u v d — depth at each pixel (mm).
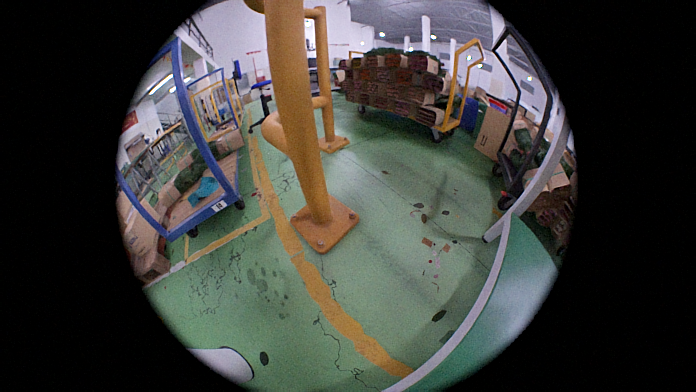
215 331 158
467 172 794
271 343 211
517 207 252
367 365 169
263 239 529
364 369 156
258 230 562
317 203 443
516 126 434
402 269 426
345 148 1043
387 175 800
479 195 632
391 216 599
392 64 802
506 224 278
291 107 235
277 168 908
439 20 4823
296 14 108
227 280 363
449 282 349
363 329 280
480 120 1083
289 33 132
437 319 256
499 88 2049
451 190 683
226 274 382
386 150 1004
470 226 502
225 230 546
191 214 370
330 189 739
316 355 201
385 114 1706
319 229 535
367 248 501
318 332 272
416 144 1075
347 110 1884
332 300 361
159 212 420
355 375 136
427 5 3150
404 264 439
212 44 2373
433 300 316
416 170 824
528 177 279
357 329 281
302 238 540
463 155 961
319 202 443
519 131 397
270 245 511
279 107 238
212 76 3771
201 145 291
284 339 235
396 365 152
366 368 159
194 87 3314
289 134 278
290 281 407
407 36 10151
